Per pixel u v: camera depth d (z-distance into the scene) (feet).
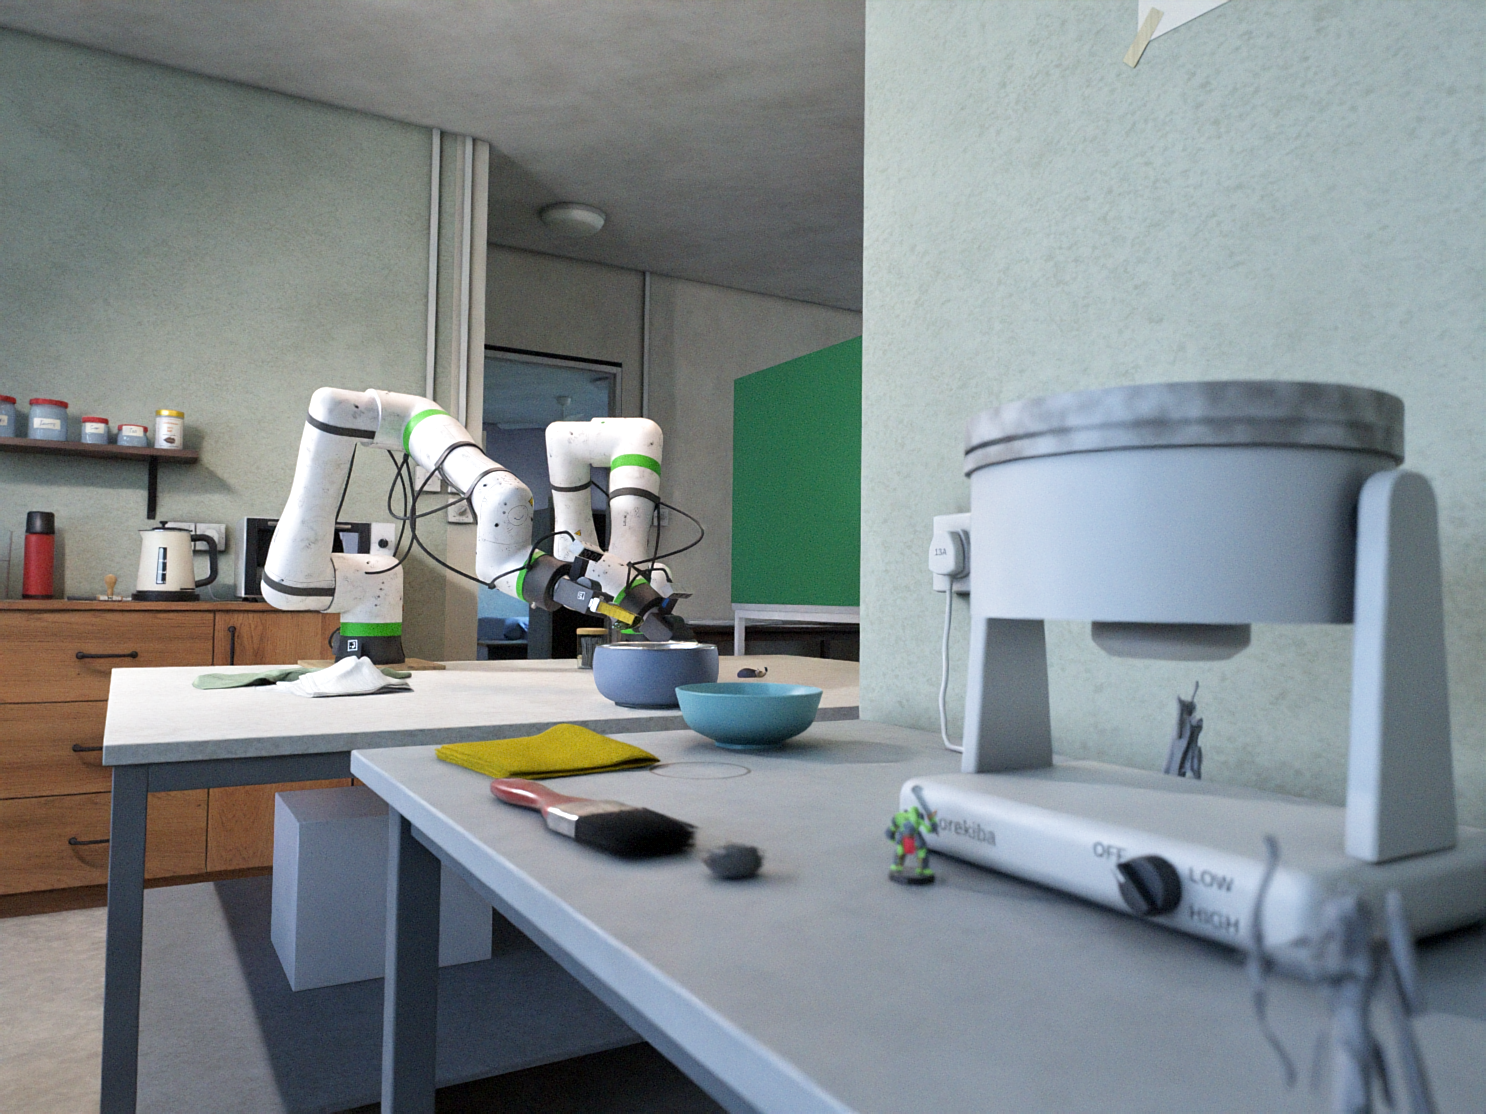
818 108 11.945
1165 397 1.531
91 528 10.713
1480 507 2.365
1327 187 2.695
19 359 10.442
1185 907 1.484
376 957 5.817
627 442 8.428
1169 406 1.528
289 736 4.204
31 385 10.487
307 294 11.839
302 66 11.148
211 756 4.058
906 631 4.092
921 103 4.118
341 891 5.732
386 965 3.136
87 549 10.690
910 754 3.278
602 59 10.916
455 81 11.430
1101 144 3.336
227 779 4.114
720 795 2.562
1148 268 3.165
